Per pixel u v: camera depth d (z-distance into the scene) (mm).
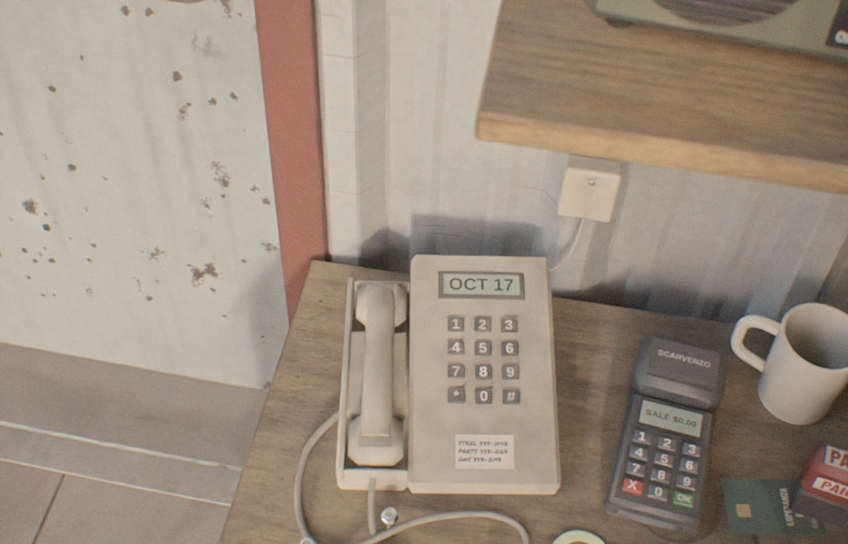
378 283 964
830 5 509
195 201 1209
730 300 1038
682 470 848
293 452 885
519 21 563
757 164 499
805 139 504
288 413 912
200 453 1667
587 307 1006
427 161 967
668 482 838
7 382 1614
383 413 846
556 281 1021
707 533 843
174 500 1665
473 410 878
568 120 507
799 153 497
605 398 933
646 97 521
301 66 868
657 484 840
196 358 1460
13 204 1275
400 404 880
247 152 1133
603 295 1067
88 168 1199
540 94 520
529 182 967
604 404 929
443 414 875
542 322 920
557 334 982
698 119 511
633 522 849
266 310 1344
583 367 956
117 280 1355
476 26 847
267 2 825
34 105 1136
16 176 1234
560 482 854
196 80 1067
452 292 929
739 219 950
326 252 1048
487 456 858
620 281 1046
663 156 506
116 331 1446
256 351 1419
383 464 841
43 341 1503
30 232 1312
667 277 1030
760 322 899
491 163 958
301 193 985
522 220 1006
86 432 1688
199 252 1279
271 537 830
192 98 1087
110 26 1032
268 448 887
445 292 929
